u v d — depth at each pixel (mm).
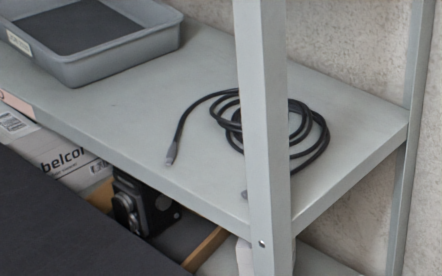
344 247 1211
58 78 920
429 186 1013
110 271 698
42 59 923
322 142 872
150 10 1038
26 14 1056
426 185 1016
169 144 843
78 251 716
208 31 1077
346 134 889
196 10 1103
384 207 1095
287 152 682
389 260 1149
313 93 960
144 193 1154
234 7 573
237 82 967
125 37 931
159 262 713
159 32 975
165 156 824
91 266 701
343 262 1237
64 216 755
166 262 714
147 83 946
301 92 960
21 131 1177
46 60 914
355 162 845
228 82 965
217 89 948
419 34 836
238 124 866
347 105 943
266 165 664
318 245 1253
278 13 580
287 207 727
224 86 956
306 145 864
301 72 1002
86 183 1325
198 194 775
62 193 783
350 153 858
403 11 876
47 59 910
